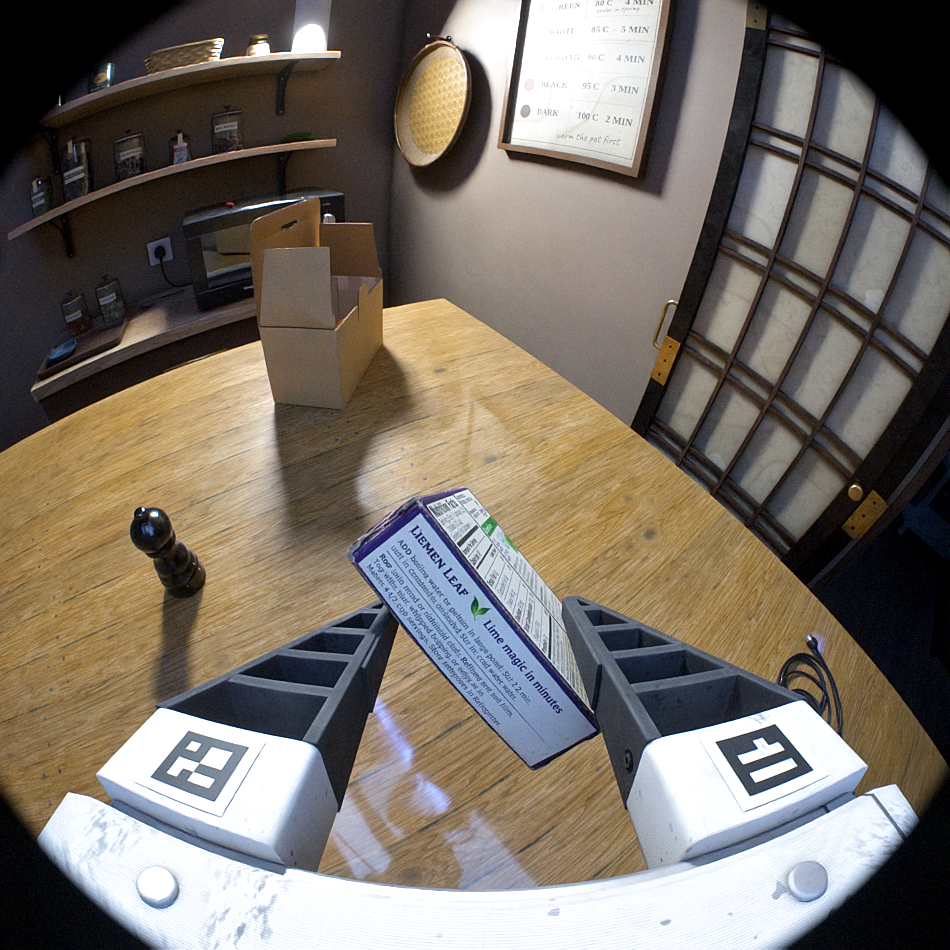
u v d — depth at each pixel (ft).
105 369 2.705
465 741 1.065
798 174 1.091
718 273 1.736
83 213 2.350
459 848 0.832
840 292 1.205
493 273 3.561
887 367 1.143
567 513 1.729
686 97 1.433
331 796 0.191
